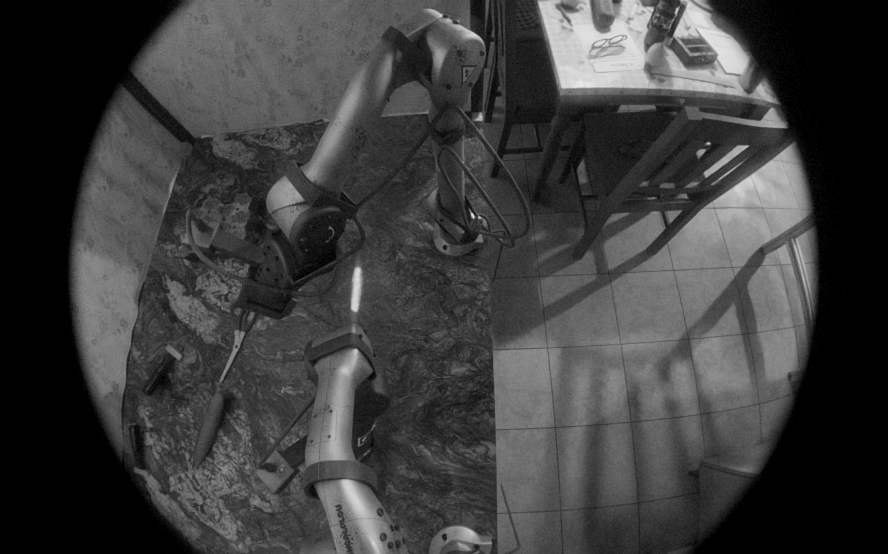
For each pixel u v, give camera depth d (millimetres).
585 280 1505
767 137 695
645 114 1219
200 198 852
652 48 876
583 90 925
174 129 841
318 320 715
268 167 862
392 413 642
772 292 1403
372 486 257
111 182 671
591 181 1666
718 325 1385
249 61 697
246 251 466
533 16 1418
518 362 1414
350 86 290
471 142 833
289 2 577
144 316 753
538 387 1375
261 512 595
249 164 872
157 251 811
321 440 265
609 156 1164
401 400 649
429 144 841
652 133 1189
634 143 1149
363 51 695
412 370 666
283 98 817
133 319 743
